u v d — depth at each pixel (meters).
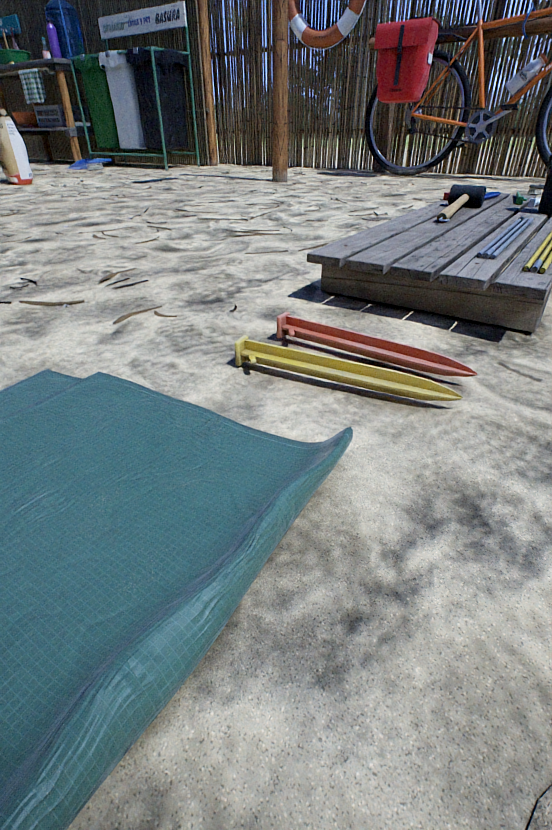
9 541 0.355
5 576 0.328
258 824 0.215
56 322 0.768
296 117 3.548
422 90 2.633
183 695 0.262
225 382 0.589
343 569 0.339
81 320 0.779
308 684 0.270
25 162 2.650
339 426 0.498
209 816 0.217
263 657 0.282
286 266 1.074
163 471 0.427
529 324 0.708
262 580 0.332
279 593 0.323
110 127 3.760
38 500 0.394
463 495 0.405
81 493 0.402
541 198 1.149
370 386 0.557
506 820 0.216
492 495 0.404
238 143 3.945
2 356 0.654
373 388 0.557
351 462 0.444
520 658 0.279
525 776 0.230
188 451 0.452
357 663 0.280
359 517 0.381
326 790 0.225
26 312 0.814
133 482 0.414
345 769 0.232
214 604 0.278
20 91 4.798
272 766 0.235
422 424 0.502
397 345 0.603
